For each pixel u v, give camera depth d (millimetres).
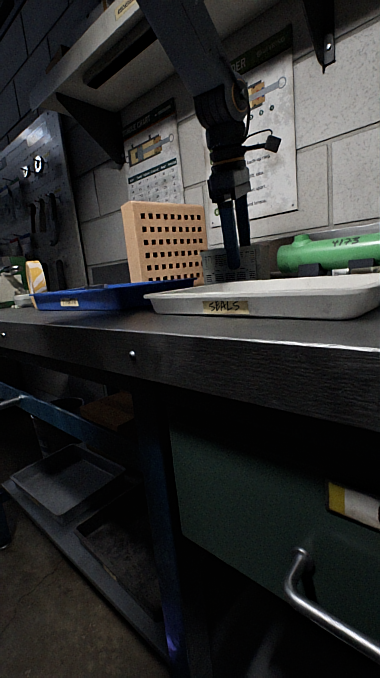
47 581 1026
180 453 327
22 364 2428
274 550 270
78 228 1488
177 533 397
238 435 283
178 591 408
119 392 1463
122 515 959
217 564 773
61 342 386
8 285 884
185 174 1062
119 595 721
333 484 220
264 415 268
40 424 1514
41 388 2278
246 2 761
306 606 213
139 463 409
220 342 224
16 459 1780
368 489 207
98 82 956
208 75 497
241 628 631
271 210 888
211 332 244
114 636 848
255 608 665
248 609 665
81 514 986
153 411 362
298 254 544
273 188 871
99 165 1350
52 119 1420
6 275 901
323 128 767
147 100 1102
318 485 230
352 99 717
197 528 334
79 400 1717
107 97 1098
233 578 734
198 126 992
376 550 212
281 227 886
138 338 285
